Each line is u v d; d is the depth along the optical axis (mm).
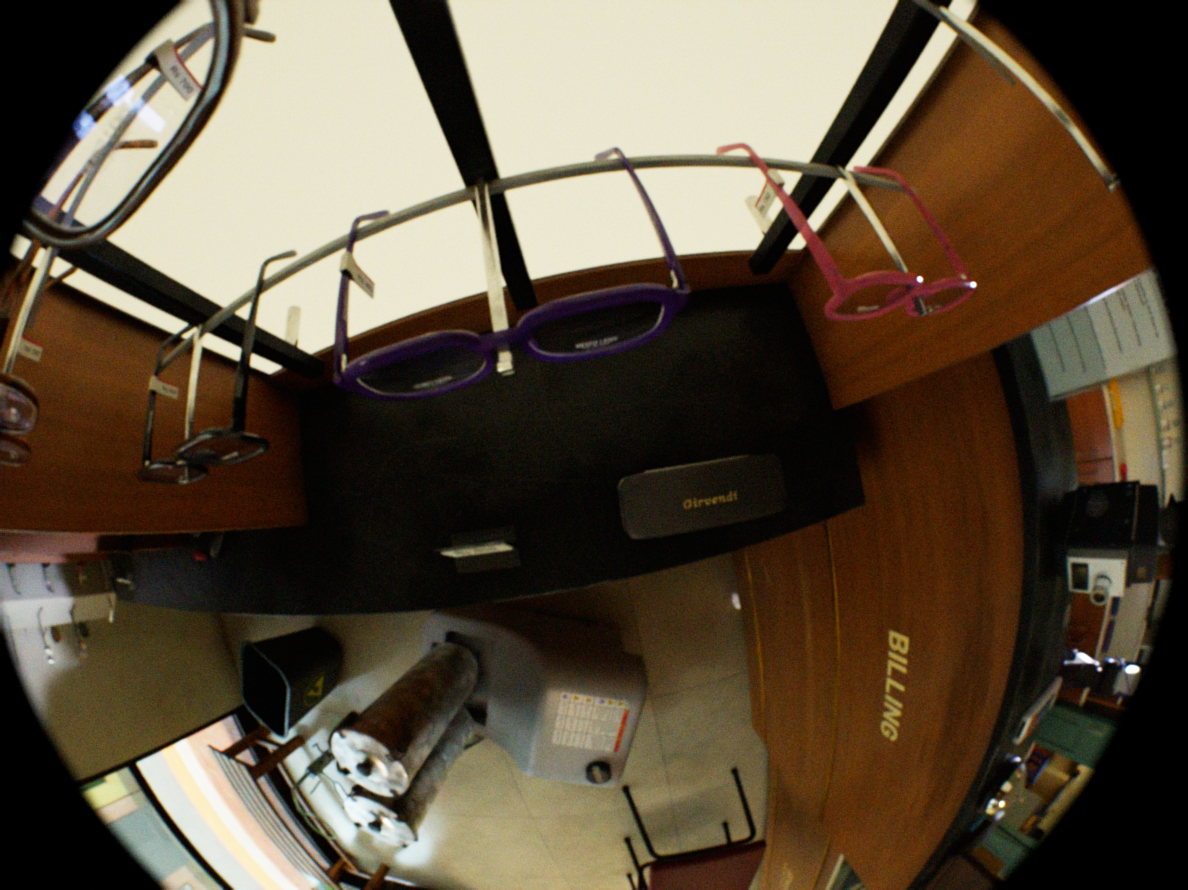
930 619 280
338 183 144
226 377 258
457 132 102
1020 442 144
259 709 737
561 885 896
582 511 359
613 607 1089
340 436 379
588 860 927
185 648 814
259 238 150
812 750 548
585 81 122
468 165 122
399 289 273
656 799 976
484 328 378
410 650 1090
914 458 311
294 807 897
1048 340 117
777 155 180
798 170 135
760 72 109
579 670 755
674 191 224
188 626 886
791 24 68
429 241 227
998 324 121
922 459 298
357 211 173
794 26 69
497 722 857
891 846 177
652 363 374
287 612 355
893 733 303
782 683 738
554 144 167
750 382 368
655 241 288
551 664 762
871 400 373
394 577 357
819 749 519
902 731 284
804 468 354
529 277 228
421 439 374
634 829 954
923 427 289
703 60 107
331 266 212
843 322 302
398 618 1106
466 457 370
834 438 357
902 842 160
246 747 825
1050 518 122
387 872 861
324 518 368
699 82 123
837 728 465
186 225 100
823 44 75
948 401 244
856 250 244
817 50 81
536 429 370
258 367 296
